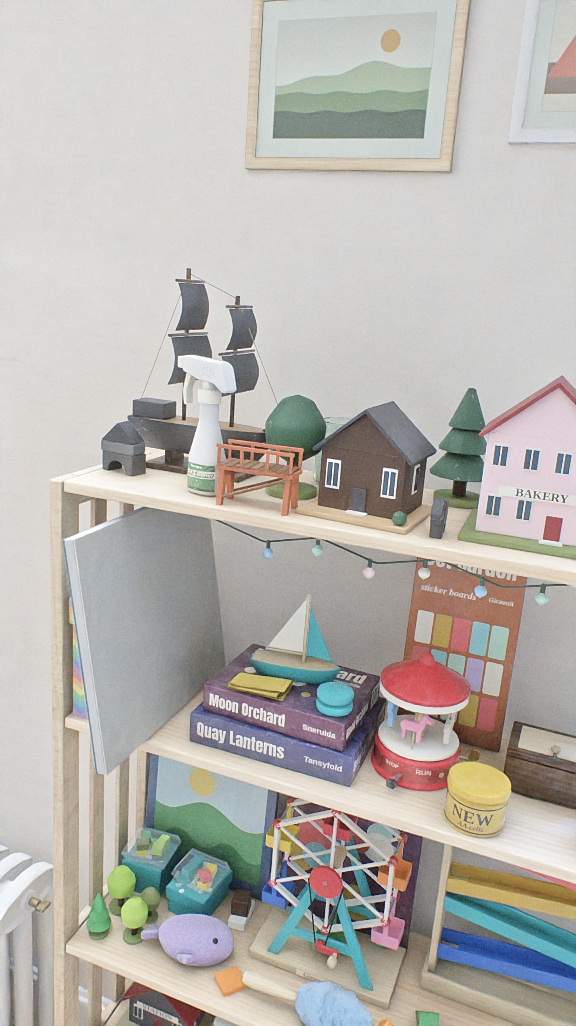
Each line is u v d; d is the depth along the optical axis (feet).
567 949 4.138
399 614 4.612
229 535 4.920
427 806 3.659
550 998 4.396
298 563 4.785
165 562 4.172
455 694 3.707
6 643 5.820
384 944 4.345
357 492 3.503
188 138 4.458
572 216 3.826
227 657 5.124
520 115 3.770
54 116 4.738
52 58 4.661
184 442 4.131
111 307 4.878
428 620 4.175
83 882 6.063
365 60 3.989
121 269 4.795
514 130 3.791
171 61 4.398
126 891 4.738
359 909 4.627
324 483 3.571
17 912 5.410
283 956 4.512
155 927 4.586
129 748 3.868
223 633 5.095
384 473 3.428
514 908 4.343
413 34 3.881
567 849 3.438
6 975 5.371
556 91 3.708
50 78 4.694
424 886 4.950
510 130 3.797
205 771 4.983
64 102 4.694
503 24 3.759
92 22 4.520
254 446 3.641
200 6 4.272
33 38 4.678
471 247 4.027
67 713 4.210
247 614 4.997
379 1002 4.286
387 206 4.136
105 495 3.773
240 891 4.826
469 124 3.906
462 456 3.815
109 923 4.622
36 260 5.005
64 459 5.262
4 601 5.737
